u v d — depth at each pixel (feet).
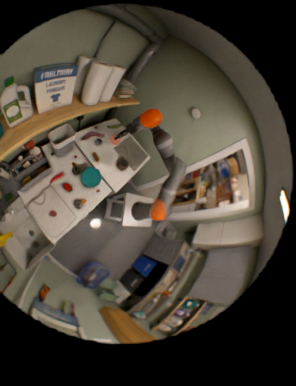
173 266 3.020
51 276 1.759
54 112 1.252
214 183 6.823
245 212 1.873
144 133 4.047
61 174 2.289
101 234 5.032
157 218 2.403
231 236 2.039
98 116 3.860
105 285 3.086
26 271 0.920
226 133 1.767
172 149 1.985
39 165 2.009
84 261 3.925
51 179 2.125
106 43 0.796
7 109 0.481
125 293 2.698
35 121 1.043
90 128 3.223
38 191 1.883
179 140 3.194
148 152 4.525
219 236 2.681
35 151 1.655
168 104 2.635
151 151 4.378
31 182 1.681
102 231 5.126
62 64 0.656
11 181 1.705
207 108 1.824
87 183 2.260
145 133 4.015
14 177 1.392
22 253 1.375
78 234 4.462
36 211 1.673
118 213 5.131
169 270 2.906
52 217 1.845
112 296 2.319
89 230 4.825
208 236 3.306
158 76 2.107
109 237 5.160
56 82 0.819
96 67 0.906
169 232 6.985
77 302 1.128
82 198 2.396
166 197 2.331
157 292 2.153
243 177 3.974
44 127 1.114
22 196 1.598
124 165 3.075
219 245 2.385
